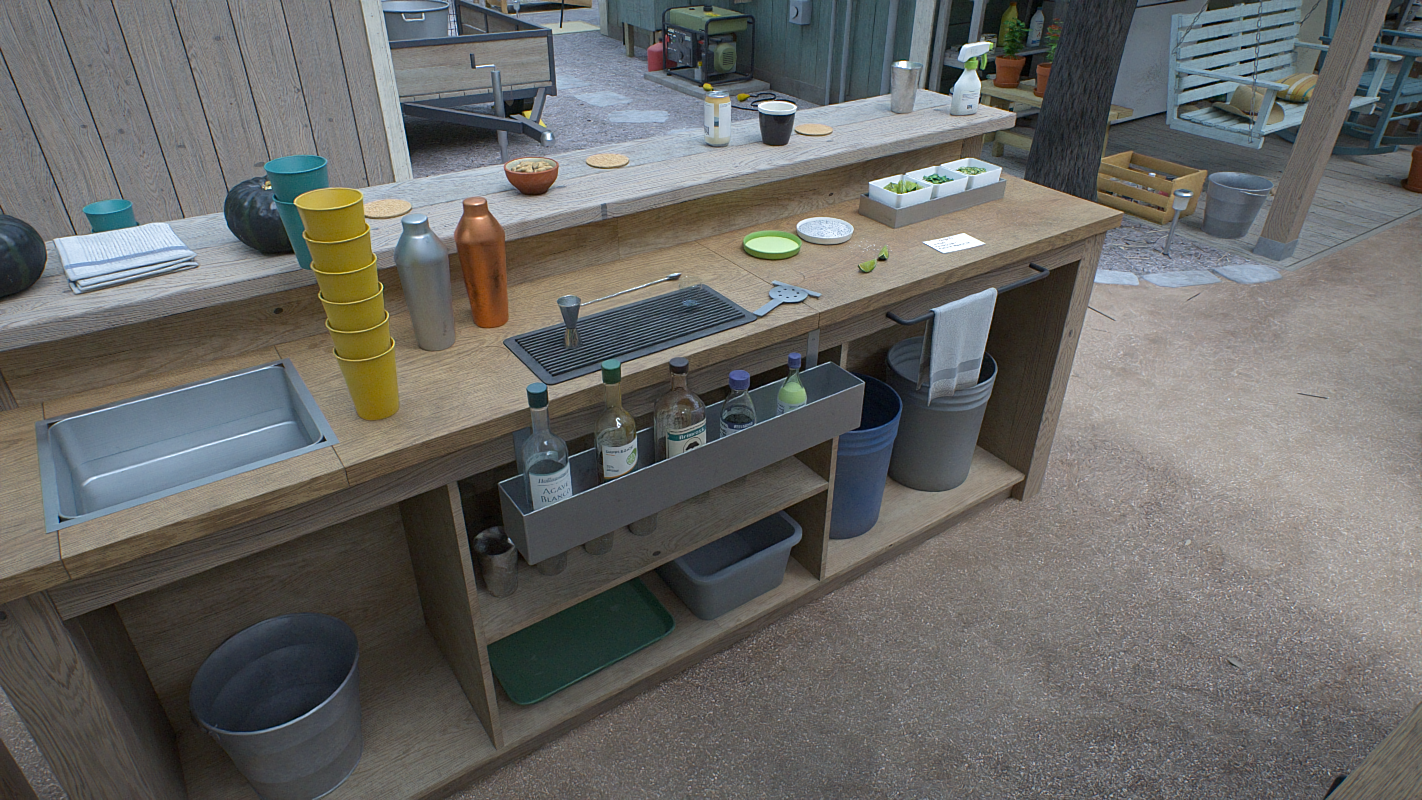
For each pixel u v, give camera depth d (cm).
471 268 163.6
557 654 206.5
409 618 211.2
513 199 186.1
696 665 217.1
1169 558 251.6
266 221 153.6
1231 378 337.1
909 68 240.4
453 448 142.3
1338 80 390.9
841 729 201.8
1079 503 272.2
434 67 518.9
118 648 156.7
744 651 220.9
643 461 170.2
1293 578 245.5
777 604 221.3
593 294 184.3
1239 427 308.7
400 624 210.4
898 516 250.3
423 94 524.5
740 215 215.2
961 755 196.5
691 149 217.8
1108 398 324.2
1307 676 216.7
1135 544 256.5
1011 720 204.5
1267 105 451.3
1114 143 601.7
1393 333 369.1
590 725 202.2
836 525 238.6
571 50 857.6
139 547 120.6
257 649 179.7
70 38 334.9
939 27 576.6
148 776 142.7
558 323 173.0
